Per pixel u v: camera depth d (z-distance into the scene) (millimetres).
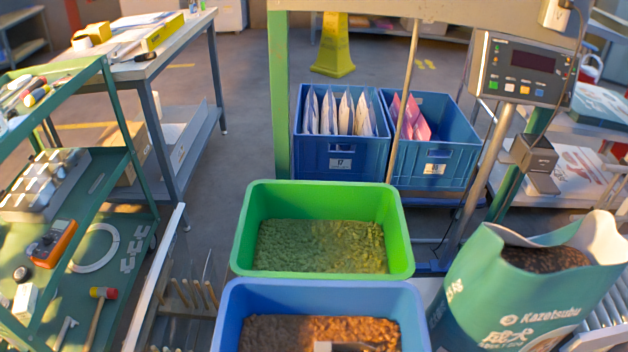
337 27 2527
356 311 756
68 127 2168
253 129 2109
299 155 1321
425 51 3476
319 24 3471
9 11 3336
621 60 3371
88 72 788
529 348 684
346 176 1391
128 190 1366
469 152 1287
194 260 1356
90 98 2527
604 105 1304
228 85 2611
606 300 887
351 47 3403
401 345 715
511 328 611
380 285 699
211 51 1682
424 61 3213
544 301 570
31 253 746
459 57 3434
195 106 1928
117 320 982
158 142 1133
